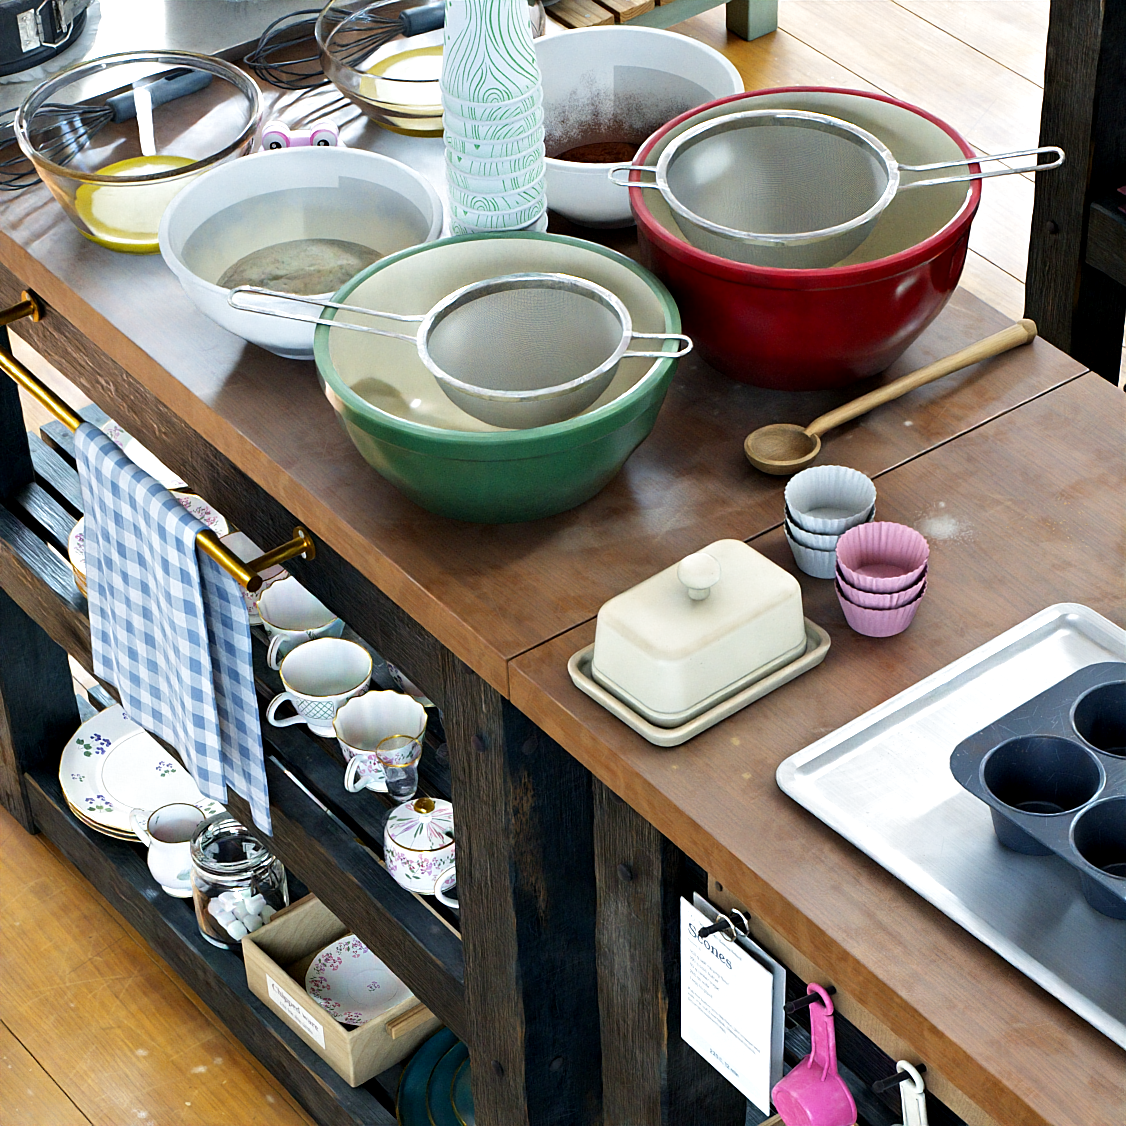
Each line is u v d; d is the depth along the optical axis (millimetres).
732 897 2322
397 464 2396
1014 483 2474
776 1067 2369
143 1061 3422
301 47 2981
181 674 2831
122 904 3523
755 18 4772
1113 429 2514
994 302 4299
